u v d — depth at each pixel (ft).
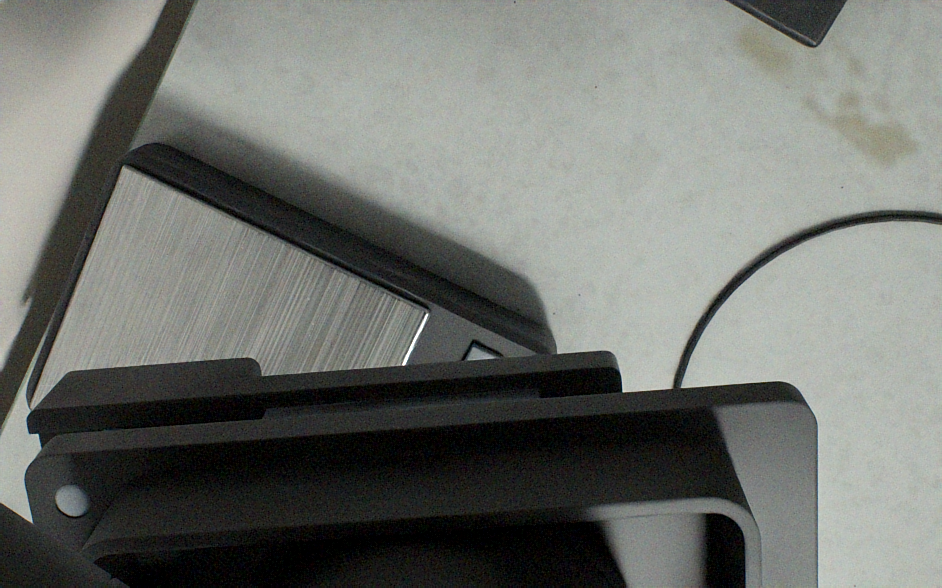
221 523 0.492
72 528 0.552
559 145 1.024
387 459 0.536
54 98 0.919
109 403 0.595
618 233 1.040
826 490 1.087
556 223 1.041
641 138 1.017
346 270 0.995
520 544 0.495
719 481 0.492
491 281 1.058
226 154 1.046
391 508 0.491
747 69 0.997
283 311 1.005
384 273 1.001
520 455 0.528
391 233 1.054
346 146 1.037
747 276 1.035
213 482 0.529
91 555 0.489
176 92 1.035
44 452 0.546
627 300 1.054
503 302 1.063
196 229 0.992
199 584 0.560
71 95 0.952
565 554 0.509
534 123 1.020
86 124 1.026
